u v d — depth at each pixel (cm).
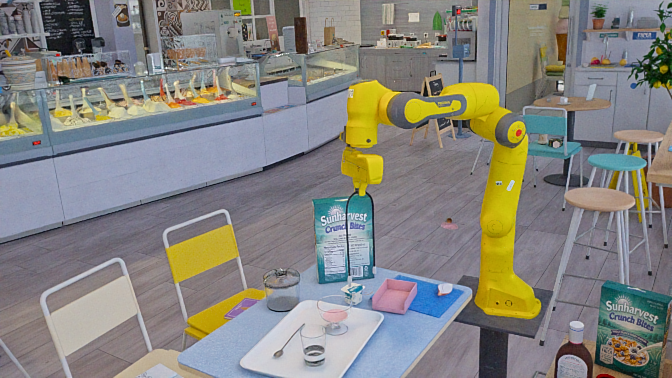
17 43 737.4
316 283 207.7
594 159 344.1
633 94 630.5
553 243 416.7
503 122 175.9
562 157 482.0
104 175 509.7
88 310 203.2
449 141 736.4
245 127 606.2
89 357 305.0
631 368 195.1
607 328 197.3
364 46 1131.0
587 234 429.4
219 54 882.1
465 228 452.3
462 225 458.7
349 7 1186.3
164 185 552.3
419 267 389.6
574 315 321.6
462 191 540.5
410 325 177.6
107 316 209.3
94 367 296.0
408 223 468.6
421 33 1117.4
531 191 530.8
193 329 239.2
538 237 428.4
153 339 318.9
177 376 203.8
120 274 401.9
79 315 200.1
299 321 182.4
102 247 451.1
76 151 491.3
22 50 743.7
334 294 199.1
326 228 201.2
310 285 206.5
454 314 184.1
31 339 325.1
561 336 302.4
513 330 190.8
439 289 193.1
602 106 507.7
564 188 534.5
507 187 190.0
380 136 784.0
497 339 207.9
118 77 507.9
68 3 786.7
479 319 198.4
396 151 699.7
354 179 168.7
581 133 670.1
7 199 458.3
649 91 621.5
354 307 189.9
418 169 619.3
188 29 902.6
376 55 1107.3
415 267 389.9
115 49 819.8
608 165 331.4
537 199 509.0
